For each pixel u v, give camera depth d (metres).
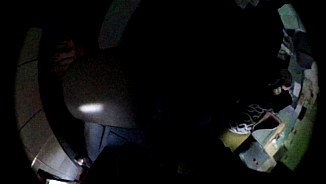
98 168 0.110
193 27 0.090
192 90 0.131
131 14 0.062
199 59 0.067
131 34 0.096
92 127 0.159
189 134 0.170
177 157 0.123
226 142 0.202
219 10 0.081
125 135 0.166
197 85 0.128
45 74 0.056
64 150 0.161
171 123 0.127
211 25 0.073
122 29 0.071
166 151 0.122
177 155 0.125
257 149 1.841
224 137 0.189
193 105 0.117
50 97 0.085
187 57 0.076
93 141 0.184
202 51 0.068
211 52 0.062
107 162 0.140
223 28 0.061
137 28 0.094
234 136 0.195
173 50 0.093
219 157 0.052
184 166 0.075
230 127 0.137
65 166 0.141
